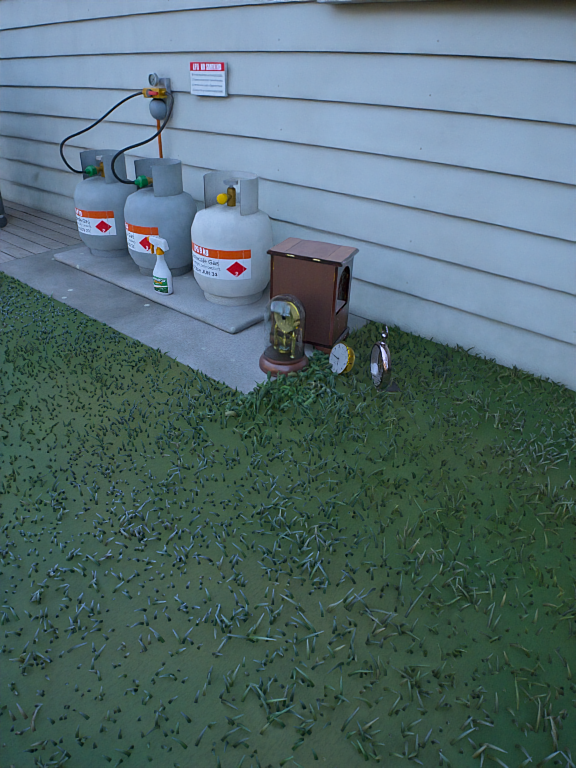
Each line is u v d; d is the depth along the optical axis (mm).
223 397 1488
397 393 1537
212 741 718
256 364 1657
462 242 1633
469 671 819
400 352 1708
